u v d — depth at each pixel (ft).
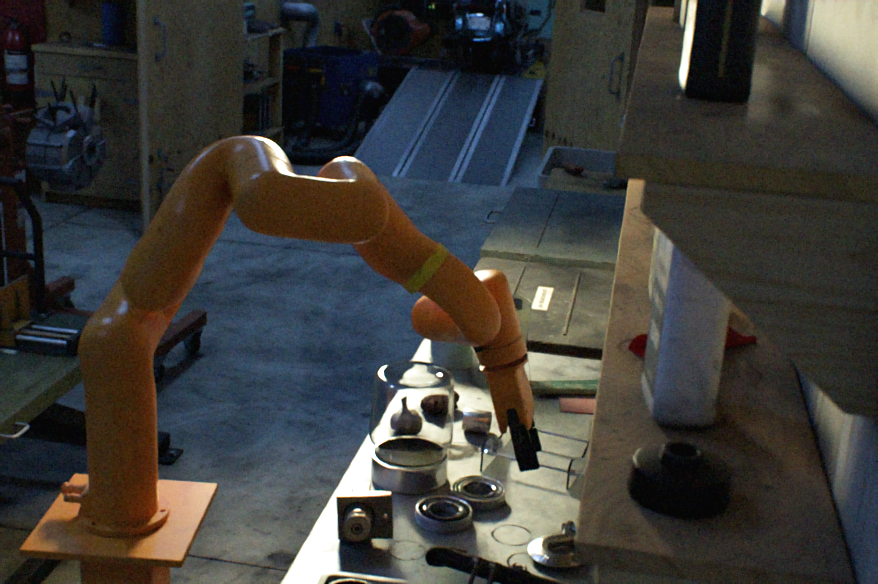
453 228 22.056
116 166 21.512
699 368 3.430
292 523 11.273
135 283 4.874
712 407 3.487
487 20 31.055
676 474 2.997
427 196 24.381
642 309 4.559
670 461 3.023
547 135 20.895
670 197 2.537
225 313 16.826
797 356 2.591
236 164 4.812
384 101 30.138
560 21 20.138
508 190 25.348
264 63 28.399
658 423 3.531
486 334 5.246
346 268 19.243
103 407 5.017
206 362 15.023
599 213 11.739
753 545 2.866
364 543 5.450
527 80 31.694
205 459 12.442
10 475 11.854
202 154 4.877
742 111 3.190
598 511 2.984
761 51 4.780
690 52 3.347
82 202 22.111
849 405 2.603
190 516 5.369
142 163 19.492
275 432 13.172
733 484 3.174
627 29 17.731
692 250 2.563
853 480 2.940
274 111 25.895
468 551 5.436
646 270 5.071
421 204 23.693
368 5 37.942
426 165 26.559
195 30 20.063
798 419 3.622
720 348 3.425
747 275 2.557
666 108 3.161
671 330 3.411
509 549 5.475
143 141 19.363
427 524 5.587
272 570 10.464
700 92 3.343
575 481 6.174
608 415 3.565
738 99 3.342
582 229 11.097
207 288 17.847
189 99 20.241
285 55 29.005
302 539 11.002
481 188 25.378
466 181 25.844
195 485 5.653
